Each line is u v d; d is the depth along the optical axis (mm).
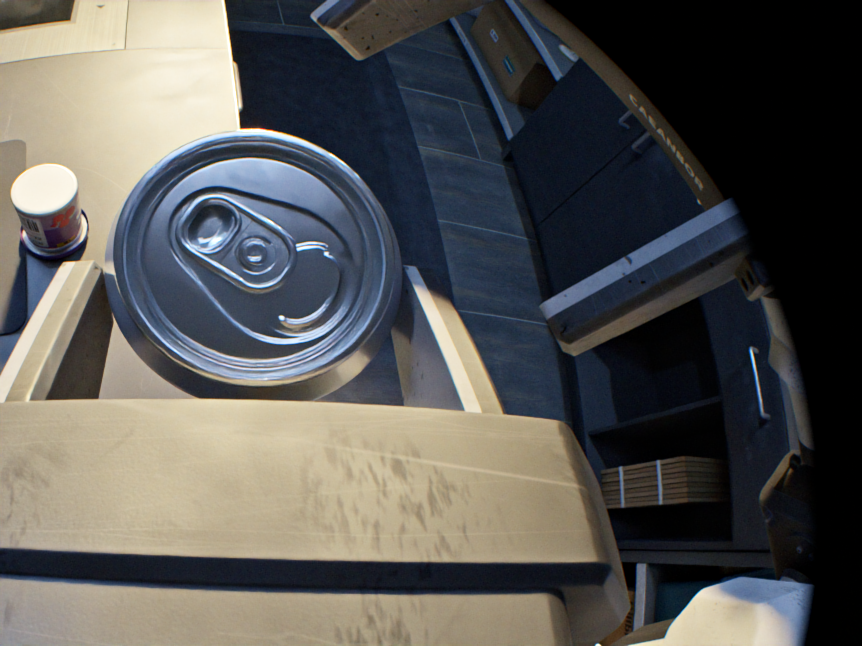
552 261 1288
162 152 485
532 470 62
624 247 951
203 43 492
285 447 66
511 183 1435
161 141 486
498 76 1310
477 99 1450
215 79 489
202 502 63
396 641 55
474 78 1456
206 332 113
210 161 105
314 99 1439
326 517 61
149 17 495
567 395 1407
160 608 60
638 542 1066
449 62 1458
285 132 1432
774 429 571
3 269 477
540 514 58
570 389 1394
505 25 1114
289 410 69
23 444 70
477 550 57
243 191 105
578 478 61
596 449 1282
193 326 113
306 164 103
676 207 714
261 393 118
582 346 90
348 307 108
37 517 64
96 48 492
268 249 107
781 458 558
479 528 58
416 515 60
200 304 112
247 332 112
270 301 110
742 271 58
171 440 68
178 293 112
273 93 1439
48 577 63
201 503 63
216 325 112
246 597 60
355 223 104
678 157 70
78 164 485
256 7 1464
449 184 1432
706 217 53
